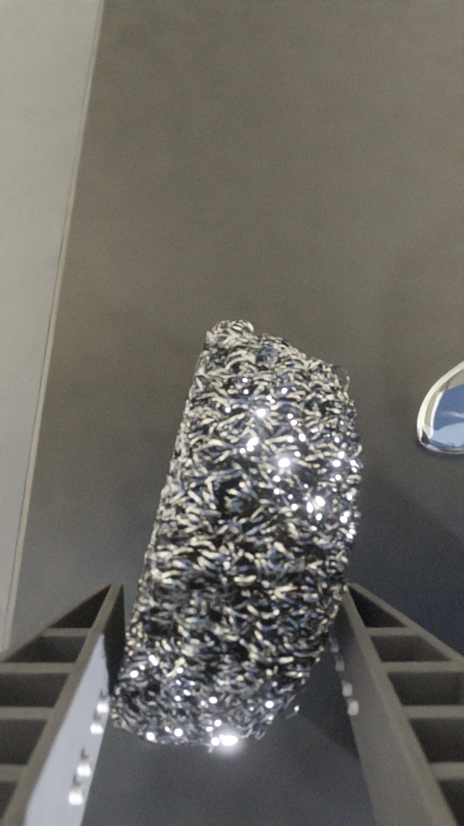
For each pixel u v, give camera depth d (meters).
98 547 0.181
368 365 0.191
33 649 0.107
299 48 0.228
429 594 0.172
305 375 0.118
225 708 0.106
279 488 0.102
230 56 0.229
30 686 0.097
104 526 0.183
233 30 0.233
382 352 0.192
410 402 0.187
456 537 0.175
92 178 0.218
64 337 0.201
